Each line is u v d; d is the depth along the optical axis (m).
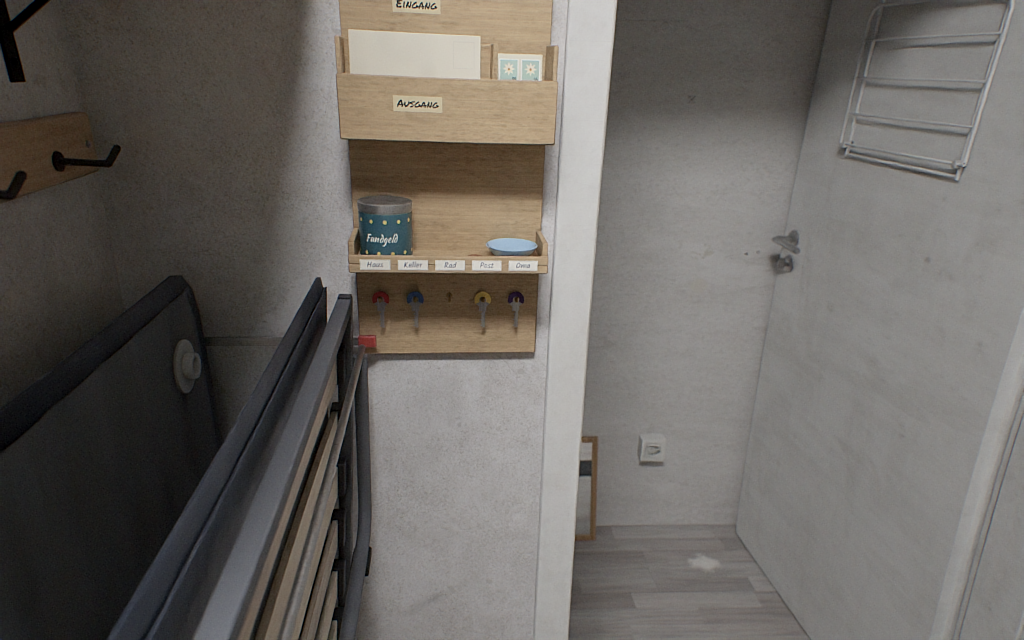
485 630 1.336
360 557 1.047
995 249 1.442
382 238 0.970
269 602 0.697
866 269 1.808
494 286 1.087
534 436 1.203
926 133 1.618
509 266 0.991
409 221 0.986
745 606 2.224
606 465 2.470
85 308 0.957
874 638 1.836
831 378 1.956
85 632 0.691
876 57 1.783
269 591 0.710
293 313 1.089
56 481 0.647
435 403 1.164
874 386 1.787
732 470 2.520
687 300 2.279
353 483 1.203
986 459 1.499
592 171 1.038
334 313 0.966
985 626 1.508
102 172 0.998
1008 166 1.416
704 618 2.169
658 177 2.130
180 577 0.447
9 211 0.804
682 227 2.192
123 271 1.046
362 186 1.017
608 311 2.267
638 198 2.147
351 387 0.920
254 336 1.097
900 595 1.734
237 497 0.564
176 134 0.988
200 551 0.480
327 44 0.965
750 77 2.057
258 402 0.634
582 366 1.147
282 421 0.723
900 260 1.692
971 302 1.498
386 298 1.064
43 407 0.636
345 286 1.081
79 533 0.688
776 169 2.156
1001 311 1.430
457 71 0.934
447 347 1.116
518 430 1.196
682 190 2.151
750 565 2.398
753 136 2.115
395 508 1.227
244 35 0.954
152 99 0.971
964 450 1.526
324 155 1.013
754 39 2.023
